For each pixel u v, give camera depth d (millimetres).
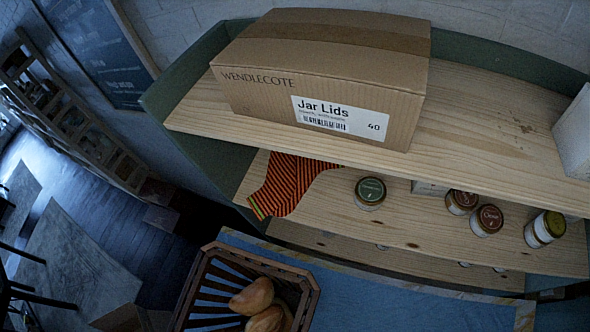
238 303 572
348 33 270
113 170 1618
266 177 688
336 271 790
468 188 246
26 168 3173
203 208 2061
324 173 673
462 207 499
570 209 191
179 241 1906
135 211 2149
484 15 284
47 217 2307
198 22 503
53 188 2619
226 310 602
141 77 755
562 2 189
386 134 263
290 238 923
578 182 204
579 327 535
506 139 264
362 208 586
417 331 623
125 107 1035
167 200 1692
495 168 245
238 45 294
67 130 1353
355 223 579
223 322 589
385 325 657
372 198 555
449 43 339
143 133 1304
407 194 598
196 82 440
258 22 330
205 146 514
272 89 279
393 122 243
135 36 576
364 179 586
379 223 569
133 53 645
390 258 818
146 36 584
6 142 4421
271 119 334
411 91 200
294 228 944
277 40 284
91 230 2090
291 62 249
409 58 227
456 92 324
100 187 2429
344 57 241
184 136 446
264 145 326
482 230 467
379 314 681
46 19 575
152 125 1151
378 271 1111
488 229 456
